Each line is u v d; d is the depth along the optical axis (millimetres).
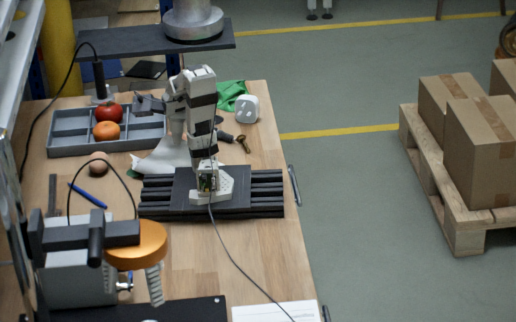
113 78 3095
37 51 2444
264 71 4157
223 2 4903
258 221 1783
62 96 2339
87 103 2244
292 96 3935
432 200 3175
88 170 1974
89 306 1578
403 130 3506
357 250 2988
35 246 1319
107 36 2343
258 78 4099
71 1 2712
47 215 1829
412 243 3006
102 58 2251
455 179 3011
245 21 4665
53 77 2314
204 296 1596
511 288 2783
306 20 4640
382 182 3327
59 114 2165
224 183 1811
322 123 3721
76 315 1548
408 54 4244
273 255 1688
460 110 2958
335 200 3243
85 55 2249
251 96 2104
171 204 1783
